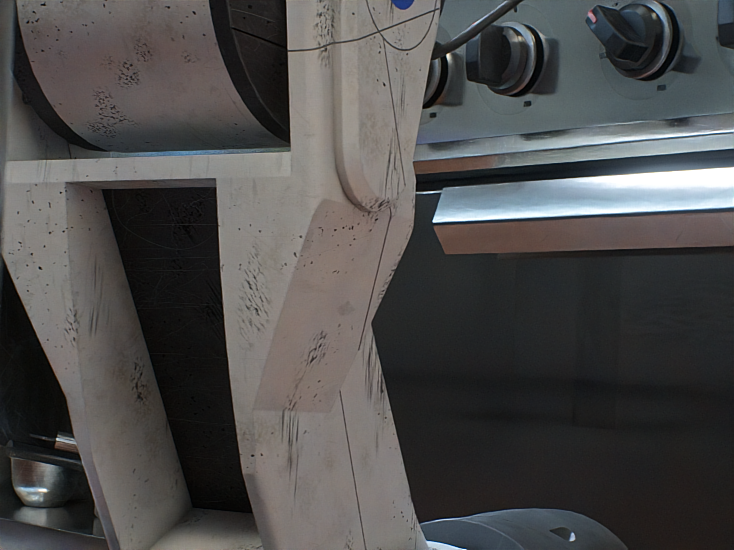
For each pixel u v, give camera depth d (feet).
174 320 2.621
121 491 2.625
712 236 4.354
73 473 7.932
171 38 2.342
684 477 4.534
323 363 2.483
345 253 2.396
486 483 5.089
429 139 5.525
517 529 3.304
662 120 4.672
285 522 2.463
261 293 2.346
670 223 4.429
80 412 2.557
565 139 4.912
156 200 2.533
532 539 3.284
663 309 4.623
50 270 2.537
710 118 4.541
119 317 2.617
